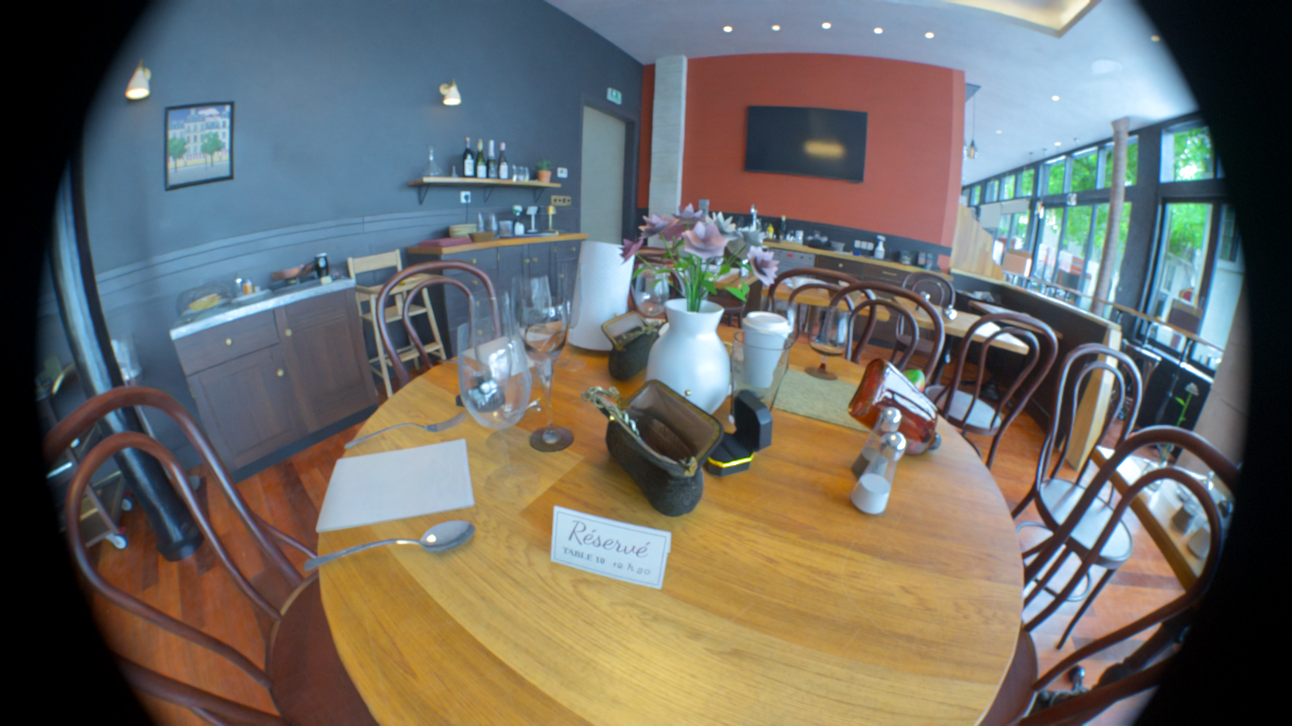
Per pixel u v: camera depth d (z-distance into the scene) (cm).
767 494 40.9
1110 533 25.3
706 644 23.7
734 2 232.7
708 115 388.5
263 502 100.2
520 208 282.5
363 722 26.2
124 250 55.8
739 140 382.8
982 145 399.4
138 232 60.9
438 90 194.1
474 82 216.3
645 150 443.4
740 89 358.3
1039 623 31.9
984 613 20.9
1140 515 23.6
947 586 25.1
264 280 133.0
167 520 56.3
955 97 242.8
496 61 224.6
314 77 119.0
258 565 74.0
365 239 185.7
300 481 118.2
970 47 182.5
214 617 48.8
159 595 40.4
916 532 32.7
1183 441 15.2
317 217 153.1
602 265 74.4
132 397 18.6
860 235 352.2
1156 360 112.0
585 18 275.5
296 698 24.6
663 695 19.6
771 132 357.0
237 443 101.3
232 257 112.4
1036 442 161.6
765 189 389.5
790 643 23.1
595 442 50.2
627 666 21.8
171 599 42.8
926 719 14.1
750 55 335.9
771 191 386.9
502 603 26.0
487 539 32.5
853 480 42.5
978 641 18.6
